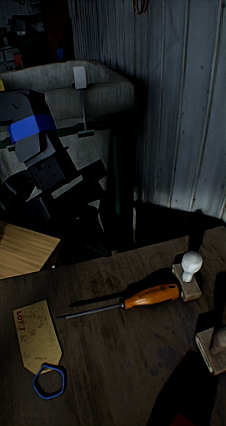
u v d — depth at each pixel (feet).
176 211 2.557
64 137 2.287
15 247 2.218
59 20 6.845
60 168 0.920
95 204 2.940
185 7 1.426
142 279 1.291
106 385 0.903
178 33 1.647
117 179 2.609
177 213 2.543
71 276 1.323
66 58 7.756
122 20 2.618
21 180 1.019
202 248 1.424
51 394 0.874
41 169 0.952
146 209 3.588
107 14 3.102
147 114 2.715
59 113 1.930
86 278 1.311
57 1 6.419
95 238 0.964
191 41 1.529
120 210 2.917
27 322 1.119
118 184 2.653
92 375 0.936
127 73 3.009
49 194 0.788
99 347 1.029
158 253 1.416
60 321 1.128
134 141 3.384
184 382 0.891
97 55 4.362
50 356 0.996
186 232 2.409
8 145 1.935
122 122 3.796
